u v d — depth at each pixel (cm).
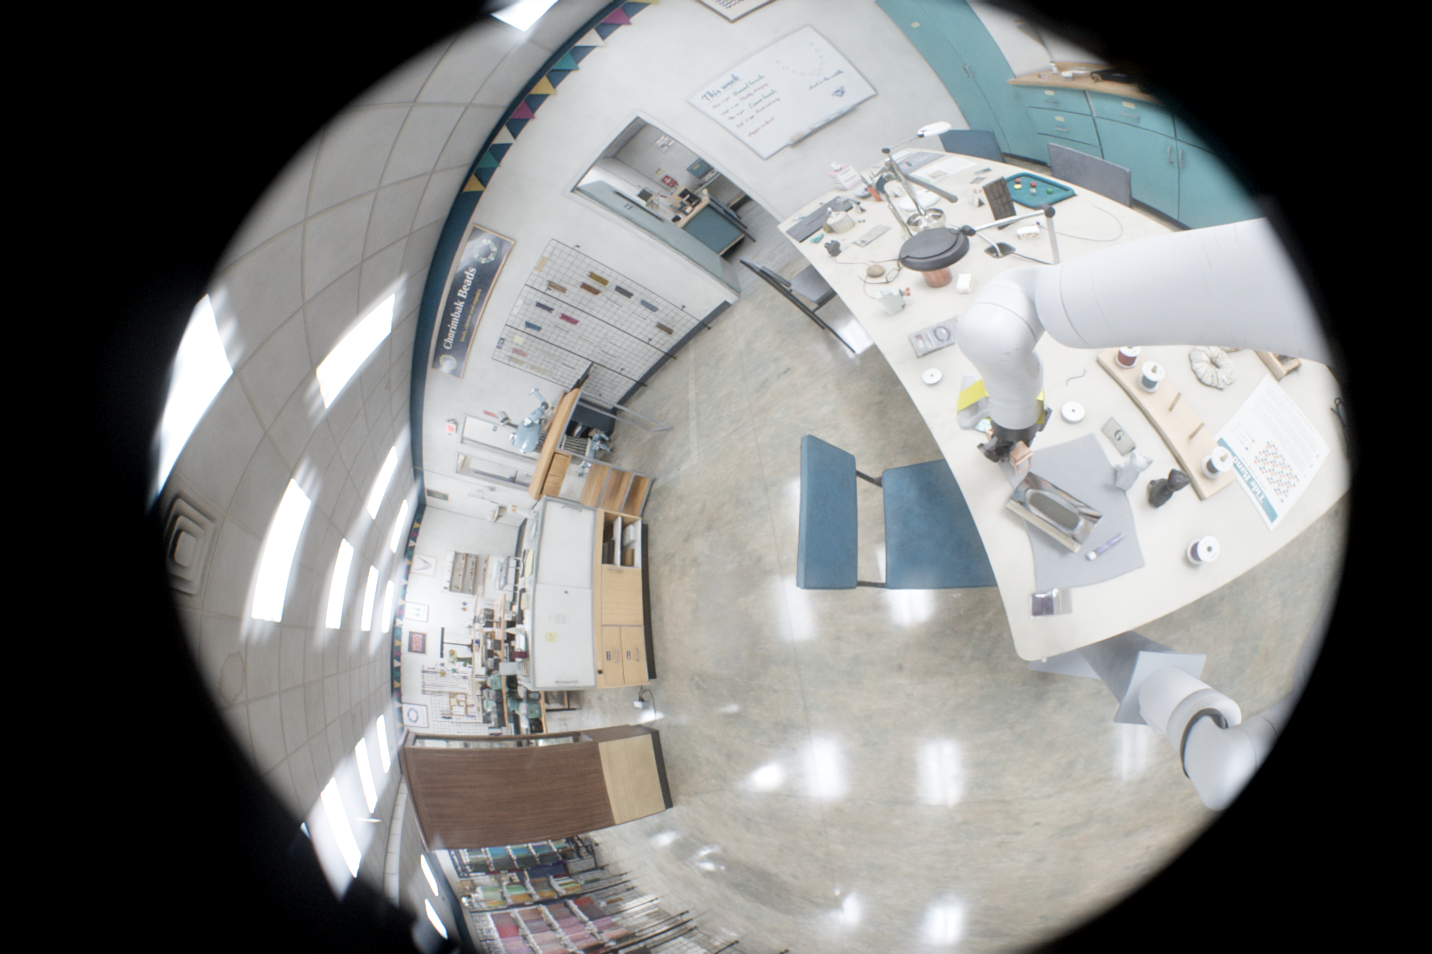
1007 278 18.0
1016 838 42.6
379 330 150.3
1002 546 47.7
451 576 576.6
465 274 196.4
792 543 170.0
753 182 185.2
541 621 170.1
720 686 169.5
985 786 65.6
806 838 94.1
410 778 59.0
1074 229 41.1
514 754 114.3
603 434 403.7
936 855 56.2
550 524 207.8
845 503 79.6
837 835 87.1
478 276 204.6
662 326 308.5
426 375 288.2
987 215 60.8
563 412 236.2
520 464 517.4
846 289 93.9
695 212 291.3
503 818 79.2
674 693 193.0
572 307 275.4
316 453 116.8
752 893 84.0
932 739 89.6
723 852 113.5
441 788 68.2
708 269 277.3
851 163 167.0
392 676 351.9
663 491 275.8
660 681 206.5
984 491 52.8
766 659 156.1
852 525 79.6
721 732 156.4
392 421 272.1
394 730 282.4
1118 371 35.4
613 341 329.6
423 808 50.7
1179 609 46.2
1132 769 31.1
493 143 91.8
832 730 117.9
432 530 581.6
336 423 137.5
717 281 283.6
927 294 71.8
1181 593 22.2
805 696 133.9
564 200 167.9
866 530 144.2
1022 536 45.7
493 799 84.8
